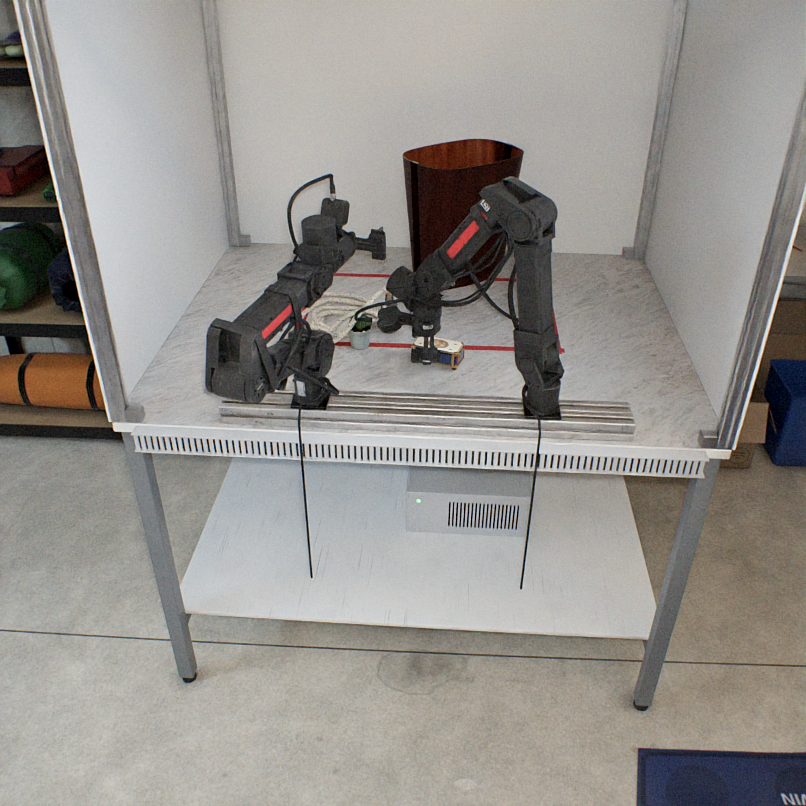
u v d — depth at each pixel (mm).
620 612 1923
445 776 1807
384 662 2077
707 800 1751
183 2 1848
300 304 1382
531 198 1397
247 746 1867
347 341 1849
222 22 2027
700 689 2006
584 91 2059
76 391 2823
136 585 2299
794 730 1903
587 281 2139
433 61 2045
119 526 2512
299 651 2105
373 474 2372
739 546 2448
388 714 1945
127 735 1887
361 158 2196
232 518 2203
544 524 2190
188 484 2692
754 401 2743
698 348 1731
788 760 1833
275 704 1966
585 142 2130
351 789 1779
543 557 2082
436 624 1890
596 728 1913
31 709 1943
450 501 2094
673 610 1755
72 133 1347
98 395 2827
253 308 1306
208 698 1979
